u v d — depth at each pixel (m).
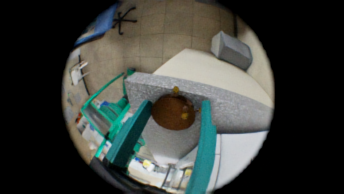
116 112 0.730
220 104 0.114
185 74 0.170
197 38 0.729
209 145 0.055
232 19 0.350
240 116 0.112
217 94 0.120
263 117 0.085
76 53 1.043
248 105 0.099
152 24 0.728
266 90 0.179
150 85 0.130
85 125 1.481
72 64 1.089
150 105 0.137
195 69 0.205
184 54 0.394
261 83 0.232
